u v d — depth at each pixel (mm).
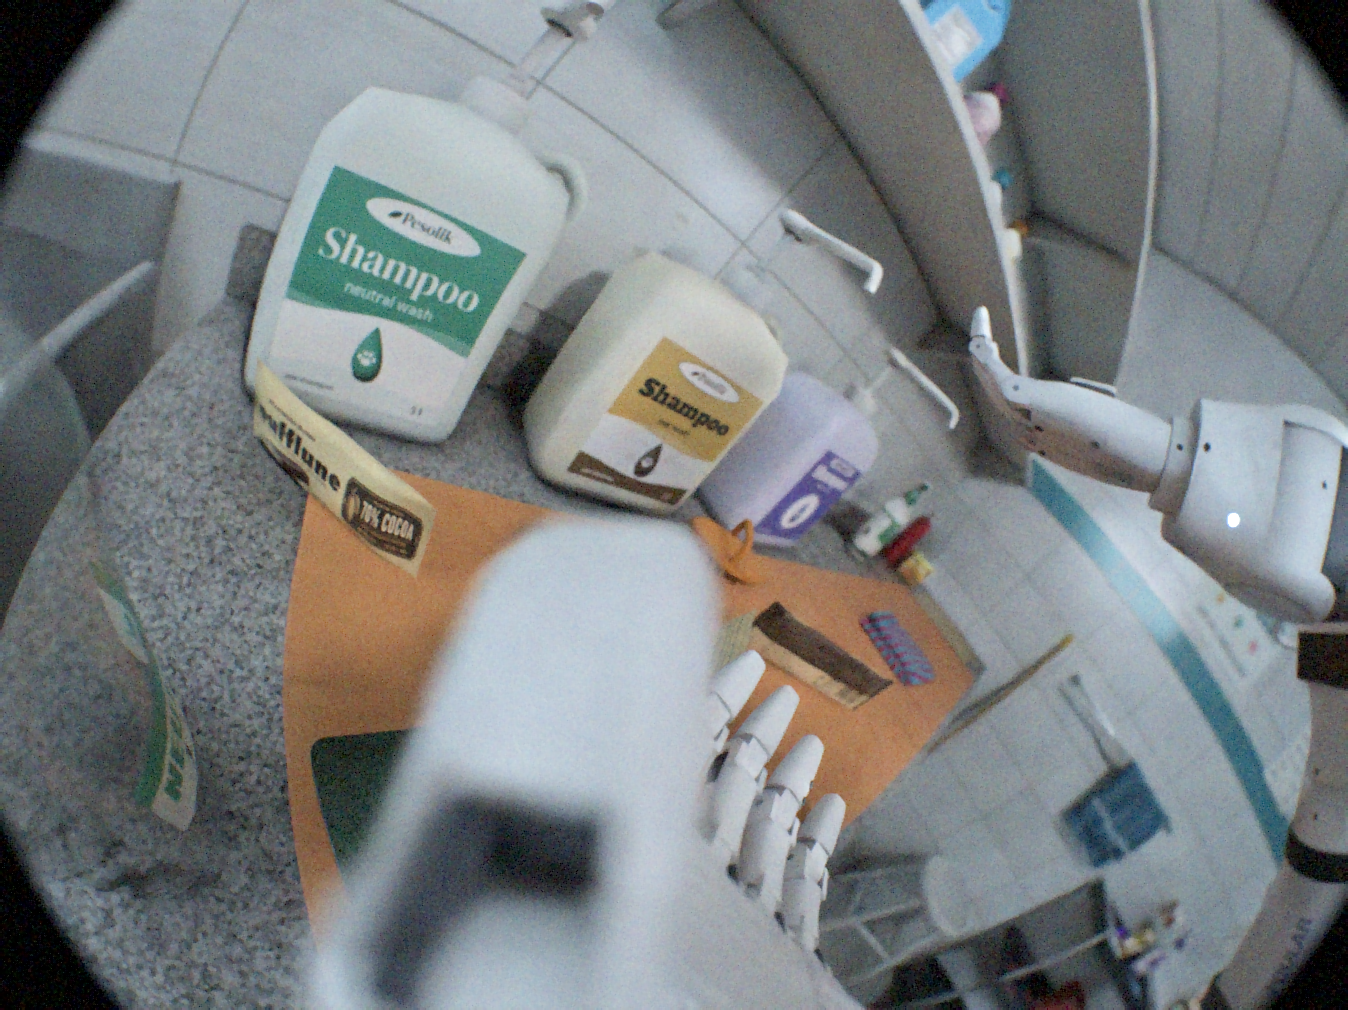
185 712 86
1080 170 399
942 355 725
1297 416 72
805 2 208
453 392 294
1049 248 587
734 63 305
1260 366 608
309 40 132
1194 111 334
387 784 117
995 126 326
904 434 973
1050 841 854
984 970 773
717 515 590
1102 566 1001
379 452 275
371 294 211
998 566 1251
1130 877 602
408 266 212
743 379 399
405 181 175
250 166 179
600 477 412
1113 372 768
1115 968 349
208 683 103
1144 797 651
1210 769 552
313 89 168
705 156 379
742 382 401
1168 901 455
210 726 93
